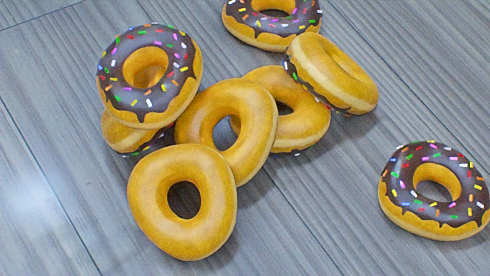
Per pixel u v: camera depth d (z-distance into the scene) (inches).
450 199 35.73
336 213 35.26
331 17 41.76
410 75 39.66
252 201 35.55
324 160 36.81
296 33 39.33
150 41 34.30
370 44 40.76
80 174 36.24
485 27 41.49
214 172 32.88
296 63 35.79
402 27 41.43
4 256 33.92
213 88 35.21
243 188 35.92
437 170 35.27
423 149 35.22
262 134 34.21
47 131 37.53
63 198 35.53
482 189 34.27
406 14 41.94
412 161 34.77
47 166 36.45
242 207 35.38
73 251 34.09
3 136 37.35
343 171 36.49
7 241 34.32
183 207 35.34
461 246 34.43
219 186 32.79
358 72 37.76
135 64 34.56
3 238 34.40
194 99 35.44
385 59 40.21
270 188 35.94
